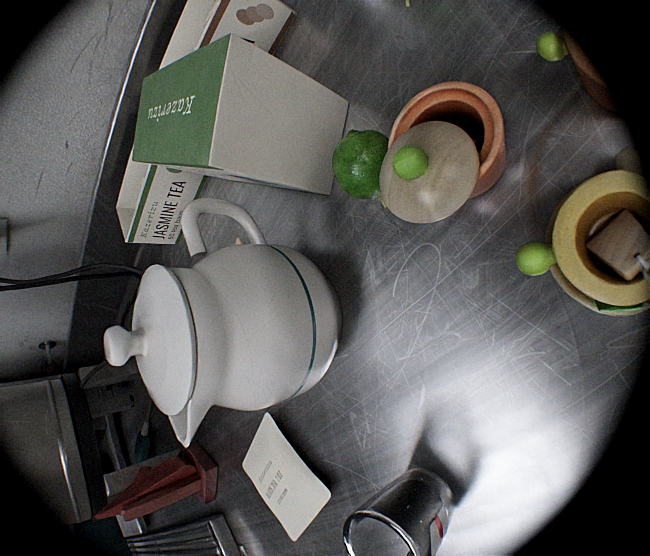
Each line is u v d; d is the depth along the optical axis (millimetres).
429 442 194
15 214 413
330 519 253
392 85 210
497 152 127
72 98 344
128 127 381
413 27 196
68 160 401
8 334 586
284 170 210
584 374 136
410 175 132
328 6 248
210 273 189
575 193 112
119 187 442
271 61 179
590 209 112
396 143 152
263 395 187
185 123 192
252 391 183
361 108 228
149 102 241
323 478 258
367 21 222
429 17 188
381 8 213
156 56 331
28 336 626
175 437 477
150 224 393
